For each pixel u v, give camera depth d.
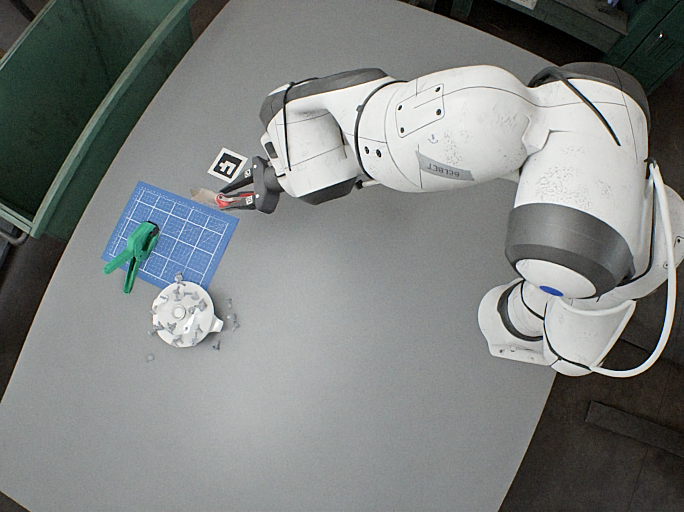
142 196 0.976
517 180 0.355
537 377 0.864
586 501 1.512
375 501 0.806
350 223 0.954
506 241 0.312
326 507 0.803
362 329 0.897
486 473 0.815
